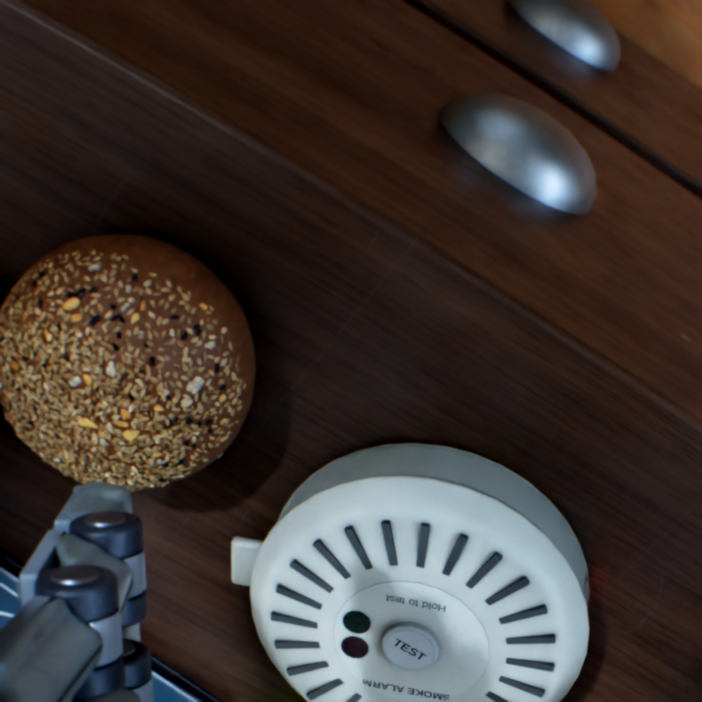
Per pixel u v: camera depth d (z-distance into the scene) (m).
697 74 0.942
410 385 0.452
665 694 0.532
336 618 0.473
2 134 0.404
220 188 0.411
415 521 0.443
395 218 0.416
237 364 0.412
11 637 0.193
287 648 0.486
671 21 0.918
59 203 0.419
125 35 0.396
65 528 0.252
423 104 0.530
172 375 0.398
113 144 0.404
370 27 0.559
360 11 0.566
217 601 0.529
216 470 0.486
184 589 0.527
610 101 0.690
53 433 0.410
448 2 0.649
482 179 0.511
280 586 0.468
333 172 0.413
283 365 0.453
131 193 0.415
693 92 0.815
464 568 0.452
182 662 0.554
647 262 0.554
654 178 0.640
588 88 0.683
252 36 0.480
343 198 0.410
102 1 0.431
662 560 0.488
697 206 0.650
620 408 0.448
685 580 0.493
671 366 0.496
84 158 0.408
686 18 0.914
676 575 0.492
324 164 0.413
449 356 0.443
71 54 0.384
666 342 0.508
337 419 0.465
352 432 0.468
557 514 0.476
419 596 0.461
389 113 0.503
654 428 0.452
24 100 0.395
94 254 0.390
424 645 0.472
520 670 0.480
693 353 0.517
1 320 0.401
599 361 0.438
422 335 0.439
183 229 0.422
